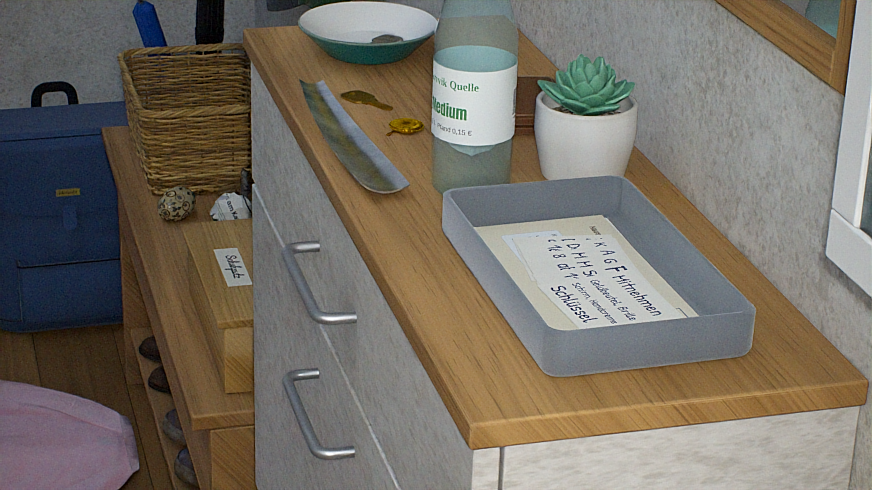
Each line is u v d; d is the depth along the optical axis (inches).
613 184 58.02
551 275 53.45
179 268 100.54
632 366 49.19
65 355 129.84
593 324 50.92
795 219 52.92
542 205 57.62
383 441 57.28
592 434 47.63
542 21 73.00
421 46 73.24
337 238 61.39
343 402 62.65
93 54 133.60
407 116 66.14
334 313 59.44
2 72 132.39
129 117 114.39
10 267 129.66
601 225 57.16
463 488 48.63
